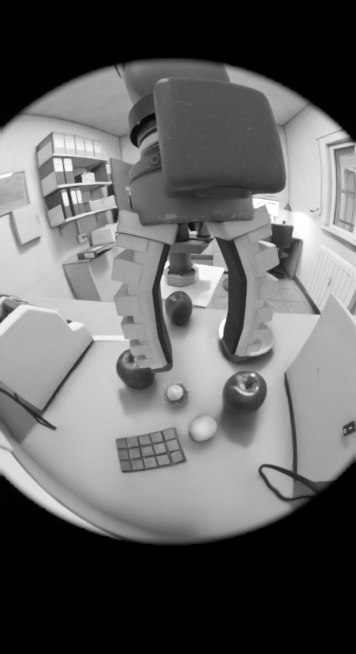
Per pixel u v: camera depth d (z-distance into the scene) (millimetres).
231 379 222
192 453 184
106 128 1448
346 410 74
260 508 69
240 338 82
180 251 601
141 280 63
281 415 203
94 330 459
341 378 102
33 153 730
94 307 563
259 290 66
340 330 122
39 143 695
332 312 141
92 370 341
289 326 375
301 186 1463
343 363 106
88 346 406
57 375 288
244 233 53
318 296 1351
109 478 143
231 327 88
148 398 280
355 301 801
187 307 399
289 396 219
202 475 149
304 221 1649
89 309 556
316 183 1088
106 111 971
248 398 184
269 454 151
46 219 1227
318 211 1215
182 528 64
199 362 339
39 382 237
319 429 105
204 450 186
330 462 51
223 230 54
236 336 81
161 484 140
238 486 119
